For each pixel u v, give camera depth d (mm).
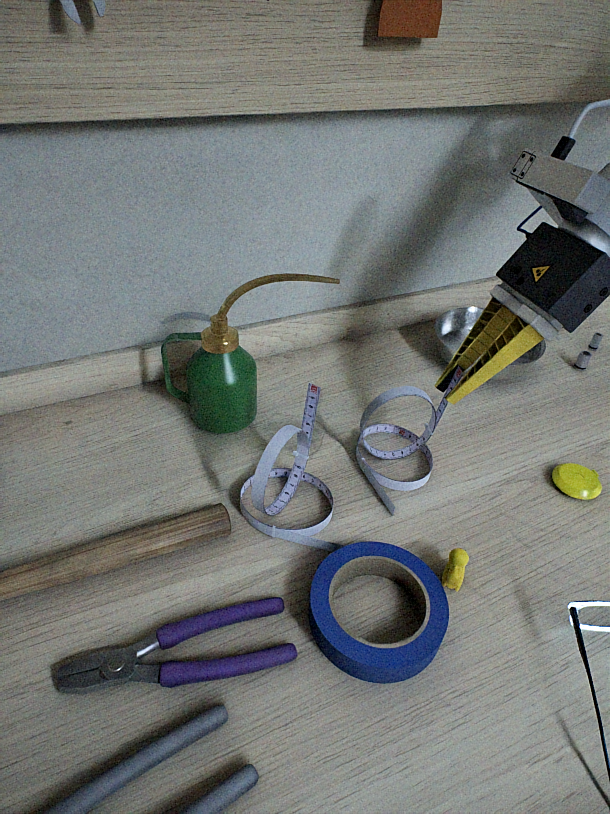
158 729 373
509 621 450
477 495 558
